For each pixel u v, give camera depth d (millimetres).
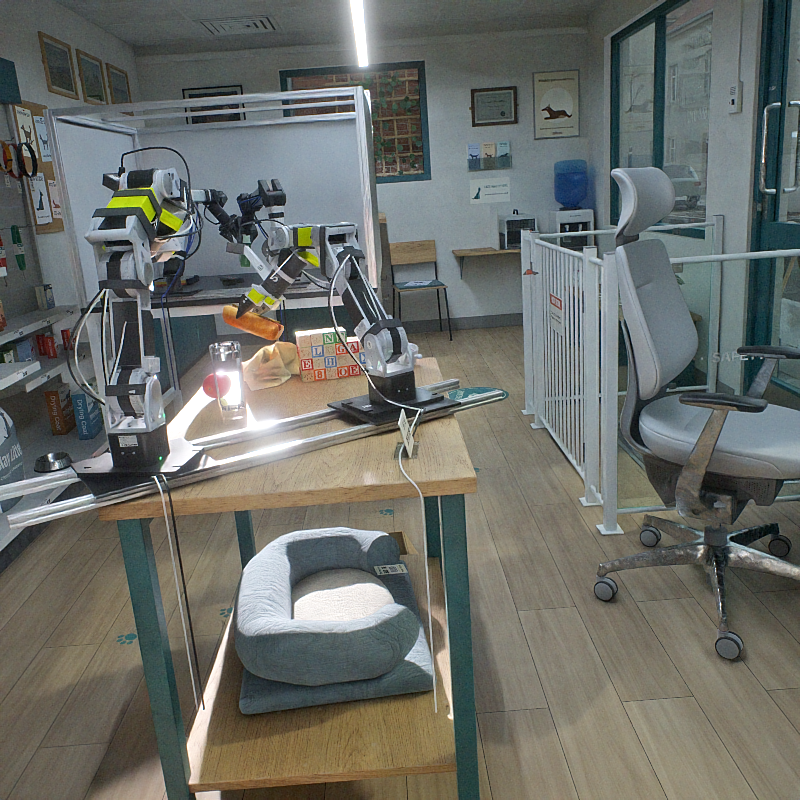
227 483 1301
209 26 5640
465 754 1420
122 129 3959
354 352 1975
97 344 3416
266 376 1995
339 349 1965
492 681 2017
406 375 1576
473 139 6460
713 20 4000
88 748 1875
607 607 2321
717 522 2174
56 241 4453
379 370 1562
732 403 1871
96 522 3223
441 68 6306
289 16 5555
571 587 2448
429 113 6395
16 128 4016
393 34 6227
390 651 1603
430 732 1520
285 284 1813
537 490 3226
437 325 6865
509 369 5312
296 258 1791
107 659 2239
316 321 4718
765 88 3583
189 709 1992
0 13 3976
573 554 2660
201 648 2260
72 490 3493
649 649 2104
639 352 2112
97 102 5234
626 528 2825
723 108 3961
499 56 6295
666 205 2292
